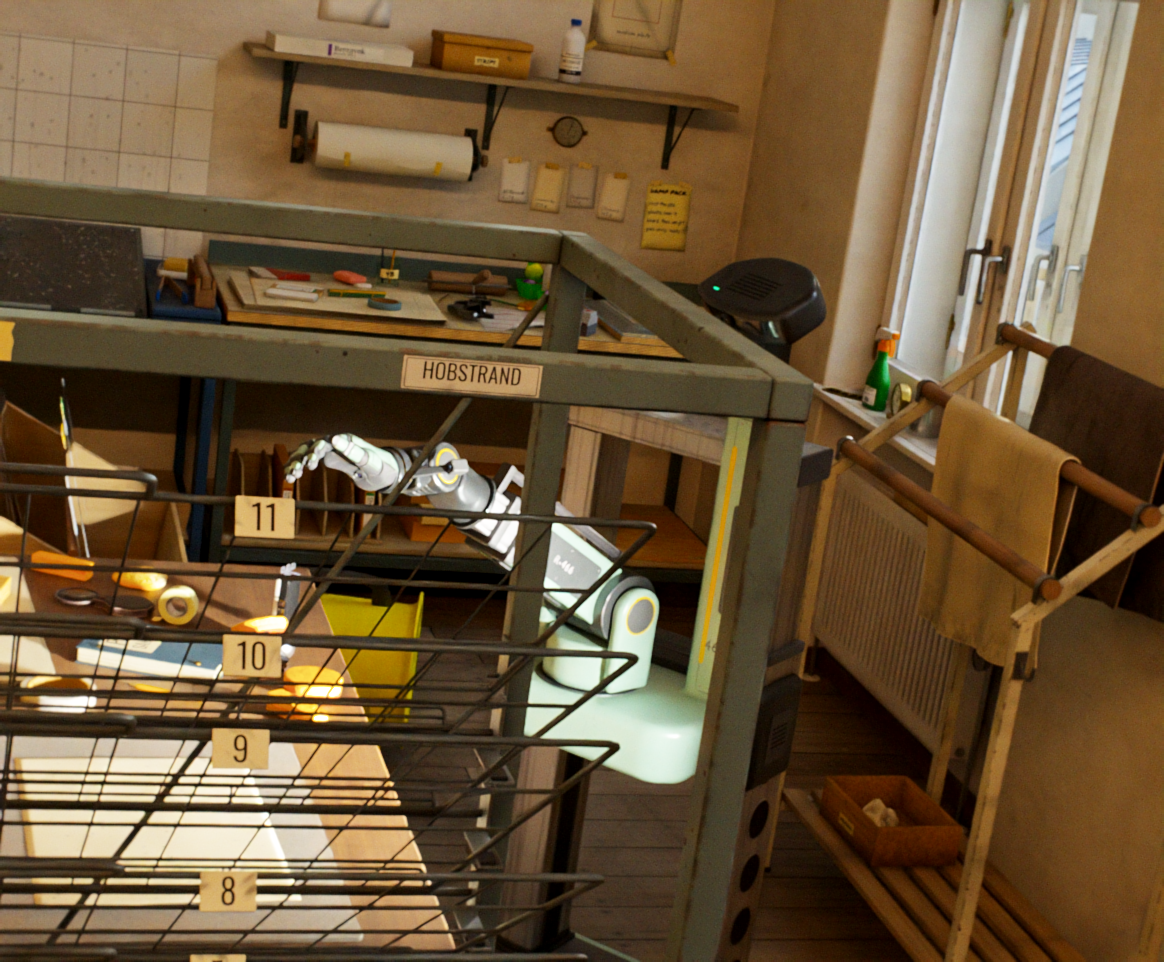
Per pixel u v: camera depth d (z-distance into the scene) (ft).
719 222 20.897
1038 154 15.833
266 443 20.392
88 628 4.850
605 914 13.748
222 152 19.460
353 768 8.338
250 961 4.359
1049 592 11.134
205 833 7.526
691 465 21.605
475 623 19.242
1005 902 13.344
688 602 20.763
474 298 18.539
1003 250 16.115
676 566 19.370
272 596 10.297
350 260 19.917
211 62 19.159
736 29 20.354
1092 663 13.712
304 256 19.794
